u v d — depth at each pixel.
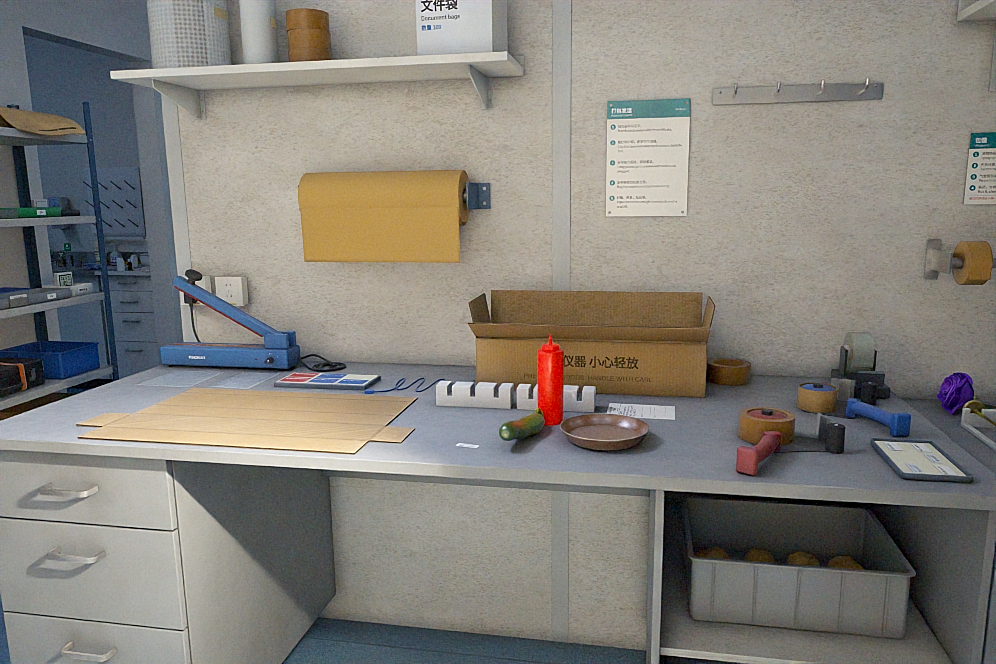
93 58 5.460
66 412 1.710
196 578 1.613
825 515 1.712
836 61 1.817
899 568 1.464
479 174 2.035
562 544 2.186
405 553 2.293
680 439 1.469
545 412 1.564
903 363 1.916
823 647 1.410
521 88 1.972
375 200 1.934
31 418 1.665
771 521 1.738
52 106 5.595
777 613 1.465
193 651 1.609
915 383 1.919
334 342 2.208
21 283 3.759
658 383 1.780
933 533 1.466
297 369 2.115
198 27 1.906
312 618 2.194
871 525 1.648
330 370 2.081
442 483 2.166
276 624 1.976
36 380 3.382
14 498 1.592
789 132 1.867
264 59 1.947
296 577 2.085
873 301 1.902
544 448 1.426
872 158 1.842
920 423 1.553
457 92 2.005
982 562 1.255
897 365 1.919
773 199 1.903
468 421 1.604
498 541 2.225
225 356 2.110
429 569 2.287
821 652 1.394
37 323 3.844
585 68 1.932
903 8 1.770
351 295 2.171
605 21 1.901
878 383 1.730
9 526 1.609
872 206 1.862
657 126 1.919
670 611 1.538
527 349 1.827
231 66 1.861
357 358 2.204
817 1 1.801
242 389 1.898
